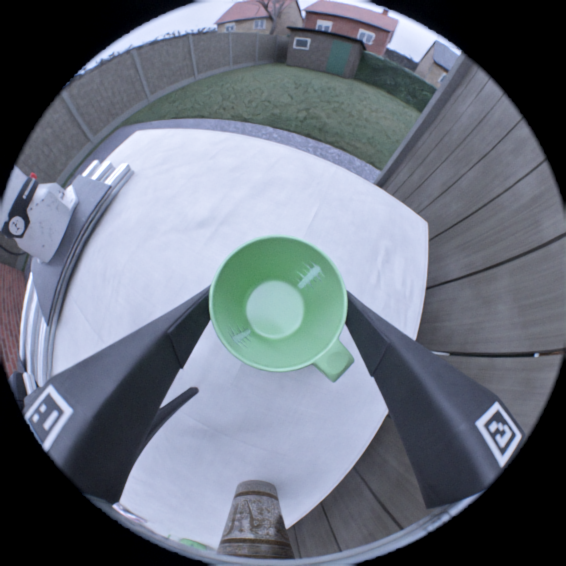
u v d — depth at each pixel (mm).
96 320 148
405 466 109
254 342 143
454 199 250
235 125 1442
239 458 130
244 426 144
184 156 230
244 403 152
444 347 192
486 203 148
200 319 87
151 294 170
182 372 153
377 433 215
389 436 185
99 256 171
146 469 94
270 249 129
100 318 150
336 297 118
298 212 214
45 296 101
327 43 2014
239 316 157
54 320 118
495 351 91
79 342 132
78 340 132
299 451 139
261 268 158
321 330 128
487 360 99
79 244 159
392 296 198
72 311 141
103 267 168
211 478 112
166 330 57
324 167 245
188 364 156
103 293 159
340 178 241
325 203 223
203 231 195
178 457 117
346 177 244
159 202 202
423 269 216
